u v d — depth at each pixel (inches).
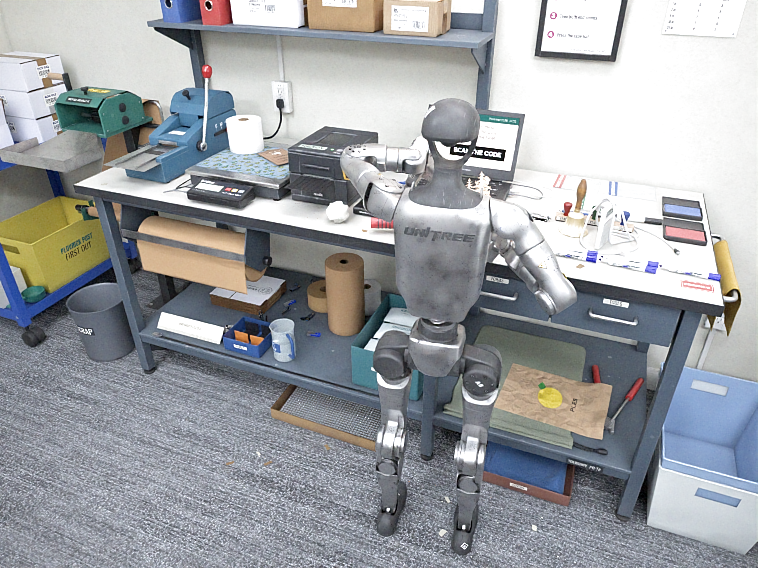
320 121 91.68
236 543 69.42
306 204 71.93
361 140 71.72
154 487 76.38
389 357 56.56
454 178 46.04
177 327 90.77
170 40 94.77
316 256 105.60
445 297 50.29
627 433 72.93
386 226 64.12
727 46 66.91
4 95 98.57
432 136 43.22
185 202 72.47
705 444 80.40
